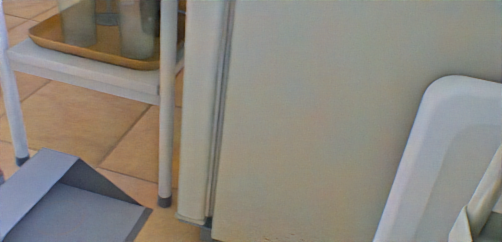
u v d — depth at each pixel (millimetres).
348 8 472
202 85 566
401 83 499
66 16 823
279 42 511
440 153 458
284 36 506
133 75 694
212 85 565
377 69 498
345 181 586
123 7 905
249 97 558
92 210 773
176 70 741
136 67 699
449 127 446
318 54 506
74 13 842
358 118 534
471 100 434
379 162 558
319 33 493
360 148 555
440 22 456
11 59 719
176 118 1032
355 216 611
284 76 531
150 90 681
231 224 680
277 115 561
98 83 705
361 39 485
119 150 916
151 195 822
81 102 1041
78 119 986
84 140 929
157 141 954
